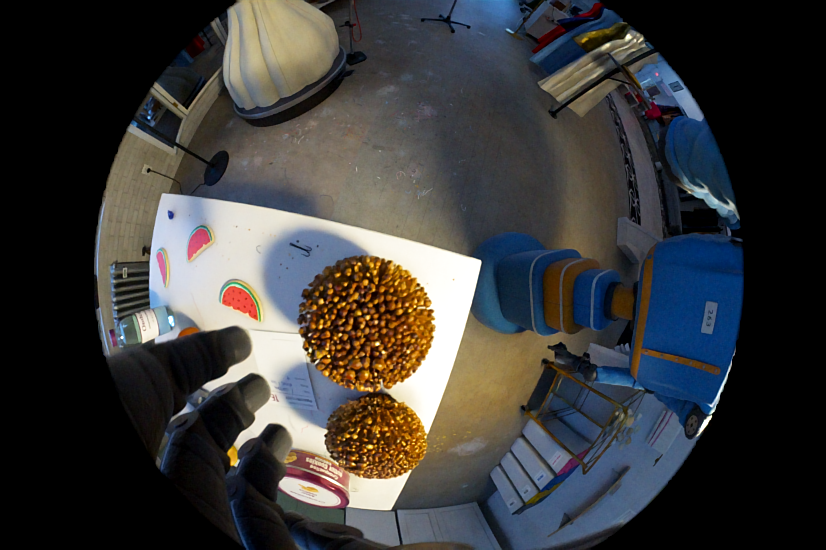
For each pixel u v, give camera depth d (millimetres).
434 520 1005
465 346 1114
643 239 1042
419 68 962
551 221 1186
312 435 271
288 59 430
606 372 450
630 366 285
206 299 225
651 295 234
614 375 418
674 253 170
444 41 969
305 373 266
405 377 186
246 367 245
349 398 282
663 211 1959
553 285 608
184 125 447
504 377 1185
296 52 423
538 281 658
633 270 1510
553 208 1187
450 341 305
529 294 700
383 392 291
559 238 1207
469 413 1158
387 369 167
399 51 920
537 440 1065
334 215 951
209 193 765
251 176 834
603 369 469
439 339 302
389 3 792
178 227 196
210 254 224
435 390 306
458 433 1158
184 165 650
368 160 962
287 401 260
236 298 233
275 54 350
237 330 52
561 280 567
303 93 704
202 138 670
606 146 1362
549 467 815
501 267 895
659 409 383
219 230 226
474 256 1029
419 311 191
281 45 326
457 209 1061
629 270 1480
